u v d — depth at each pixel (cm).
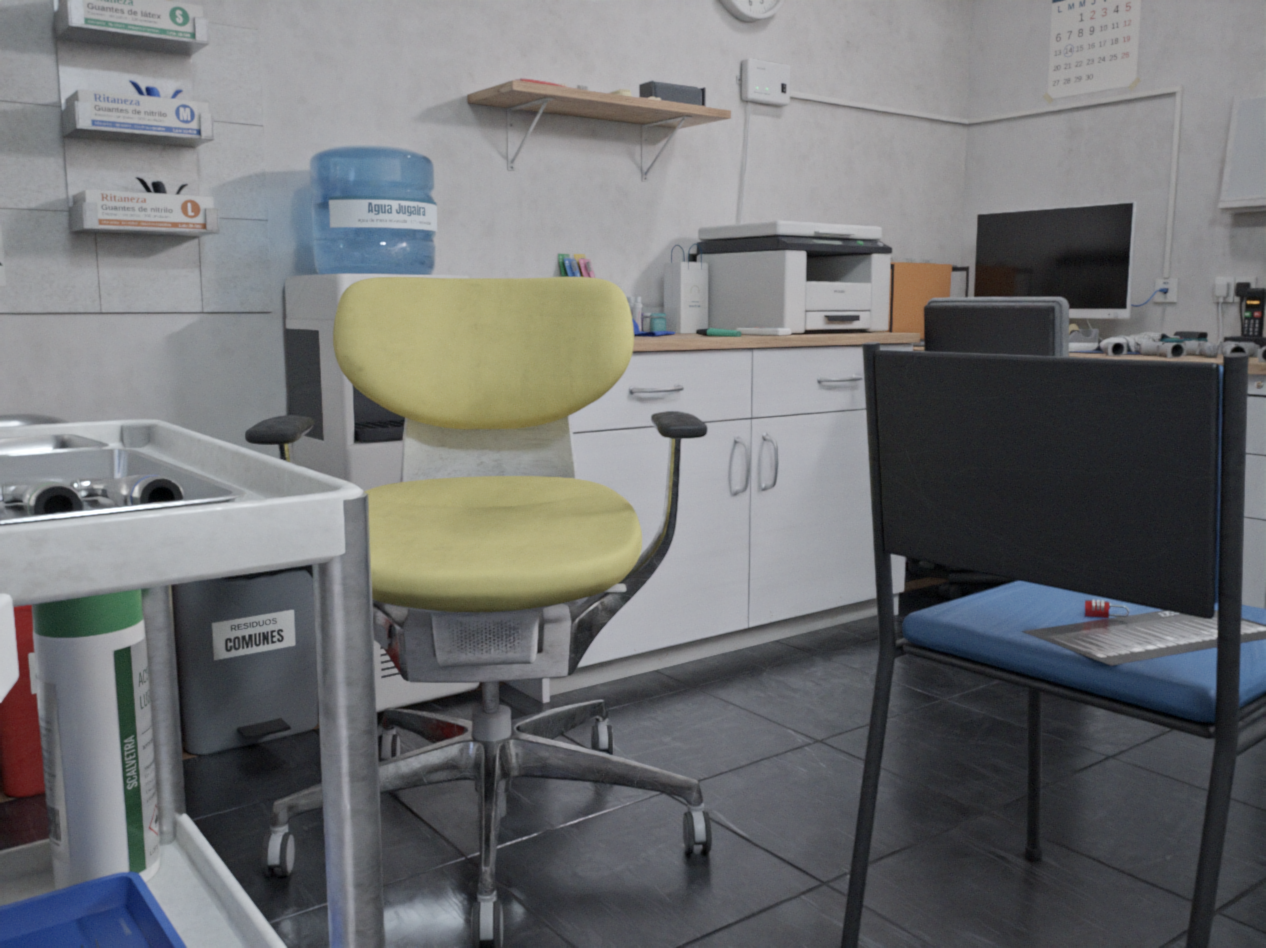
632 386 247.6
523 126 278.6
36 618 70.5
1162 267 330.9
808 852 179.1
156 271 230.4
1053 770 210.7
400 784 178.5
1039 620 139.7
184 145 229.1
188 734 216.4
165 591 78.0
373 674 49.6
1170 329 330.6
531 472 205.0
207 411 240.7
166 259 231.3
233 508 44.4
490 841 157.1
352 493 47.8
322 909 162.2
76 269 221.4
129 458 60.1
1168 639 131.7
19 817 191.2
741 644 285.0
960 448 127.8
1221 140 314.0
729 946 152.9
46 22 213.3
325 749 49.1
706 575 268.1
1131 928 157.3
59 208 218.4
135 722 73.0
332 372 226.2
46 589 40.7
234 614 216.5
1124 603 147.7
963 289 388.3
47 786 72.3
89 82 218.5
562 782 205.4
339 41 248.3
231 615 216.2
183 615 211.6
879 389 134.6
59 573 40.9
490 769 173.8
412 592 152.5
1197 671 120.3
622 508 179.5
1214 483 107.2
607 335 190.2
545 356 193.3
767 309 287.4
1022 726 233.0
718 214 319.9
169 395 235.6
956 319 295.7
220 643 215.6
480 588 152.7
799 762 214.3
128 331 229.3
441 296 196.4
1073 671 125.6
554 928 157.5
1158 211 330.3
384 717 211.3
